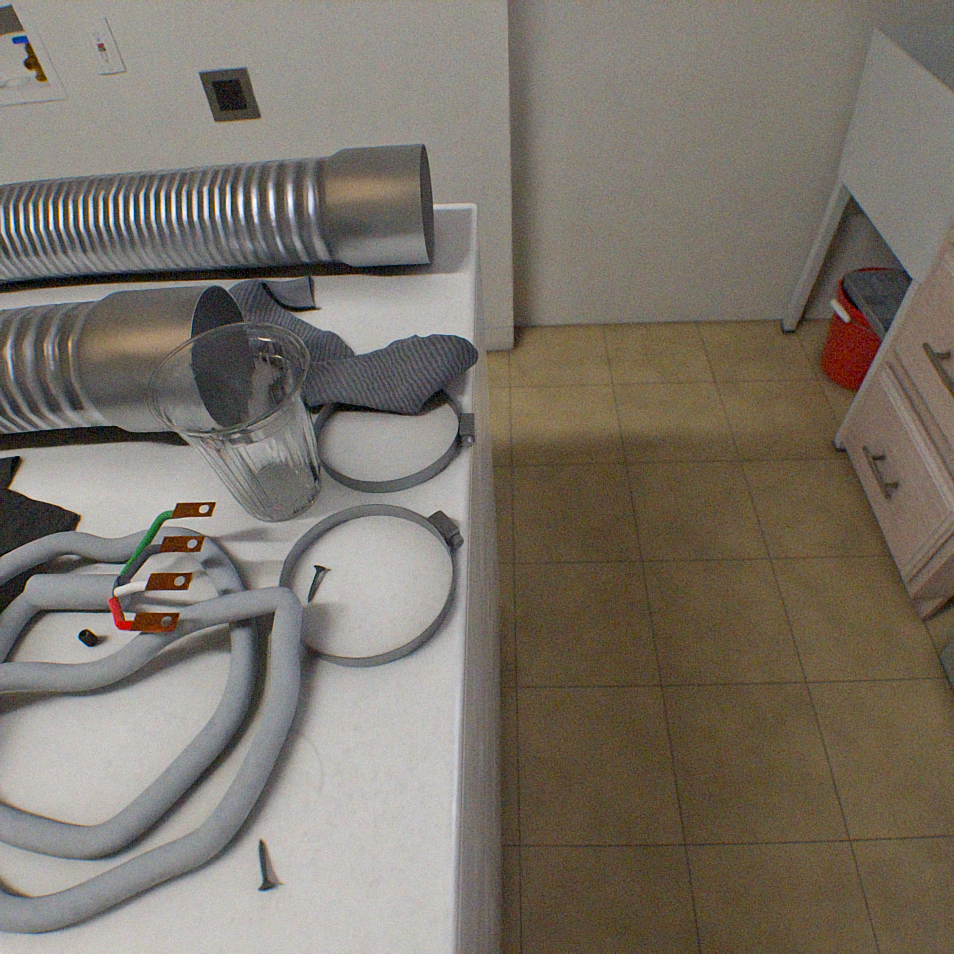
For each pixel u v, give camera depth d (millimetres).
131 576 401
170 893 310
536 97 1563
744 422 1795
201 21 1344
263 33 1364
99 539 426
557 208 1793
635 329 2072
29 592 401
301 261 616
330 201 562
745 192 1738
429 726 356
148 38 1368
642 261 1918
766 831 1161
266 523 450
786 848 1140
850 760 1226
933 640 1365
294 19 1342
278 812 332
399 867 313
